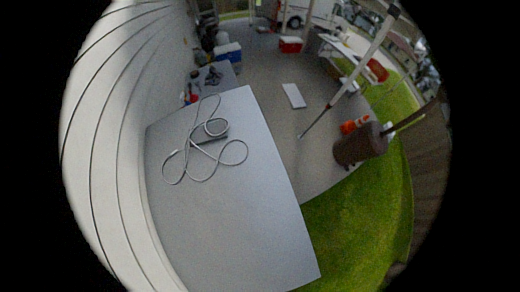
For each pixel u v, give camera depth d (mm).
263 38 2830
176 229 267
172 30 764
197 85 1051
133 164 291
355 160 1133
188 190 322
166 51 687
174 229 266
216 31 2922
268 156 363
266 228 283
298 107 1788
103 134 160
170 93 759
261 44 2645
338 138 1616
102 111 155
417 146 1034
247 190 327
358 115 1788
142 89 409
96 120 125
